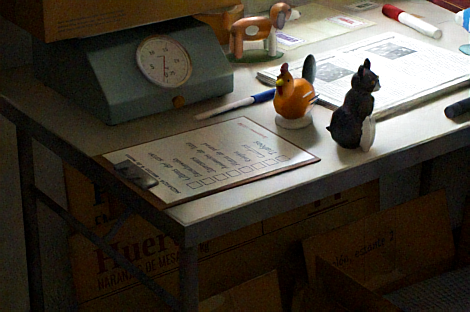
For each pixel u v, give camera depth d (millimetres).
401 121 1349
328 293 1789
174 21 1431
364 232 1912
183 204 1136
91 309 1721
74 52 1335
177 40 1384
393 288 1960
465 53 1580
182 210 1123
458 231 2412
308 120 1330
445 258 2031
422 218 1993
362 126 1246
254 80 1477
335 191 1225
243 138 1286
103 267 1719
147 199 1139
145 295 1782
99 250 1708
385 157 1259
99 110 1321
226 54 1565
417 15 1760
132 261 1752
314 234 1996
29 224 1560
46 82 1429
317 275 1800
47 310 1760
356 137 1250
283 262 1961
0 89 1436
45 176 1656
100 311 1733
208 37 1409
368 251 1918
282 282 1970
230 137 1288
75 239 1676
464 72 1483
